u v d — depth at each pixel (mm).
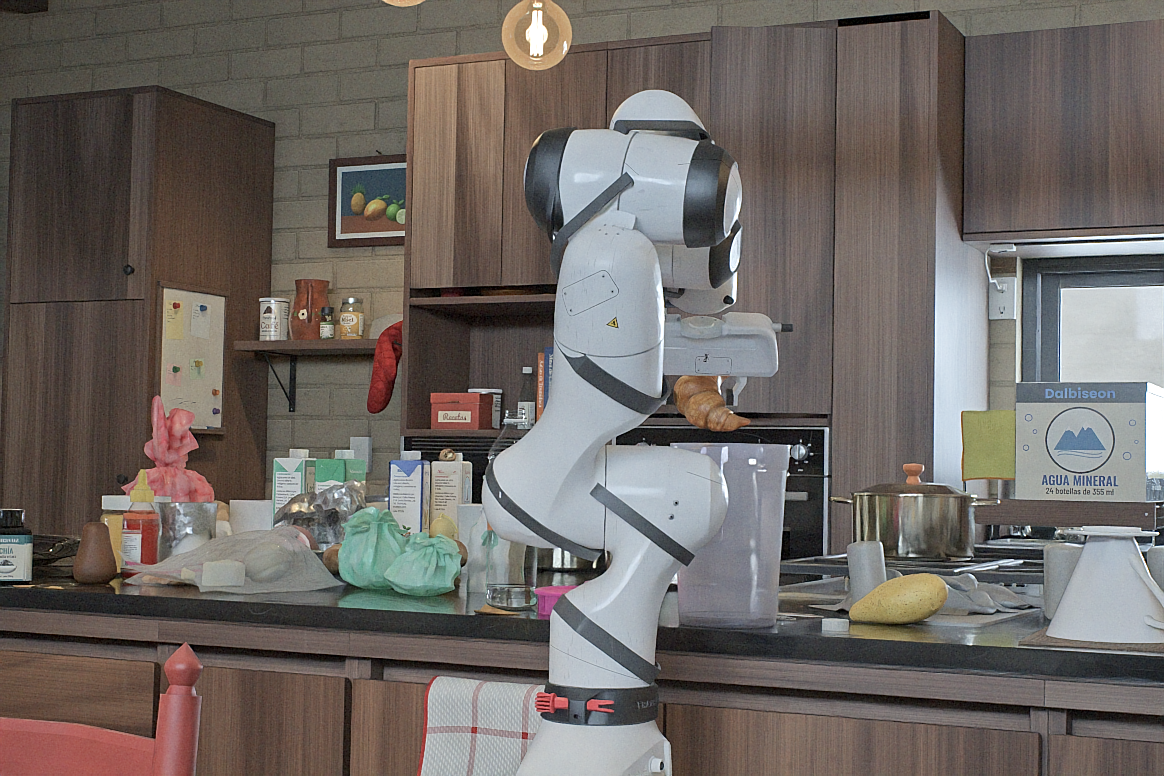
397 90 5767
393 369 5001
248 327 5824
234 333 5755
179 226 5499
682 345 2277
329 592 2511
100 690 2381
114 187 5449
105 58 6301
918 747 1899
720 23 5291
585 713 1764
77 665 2400
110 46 6294
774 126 4457
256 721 2269
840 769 1935
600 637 1779
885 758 1914
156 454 3139
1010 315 4847
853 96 4442
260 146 5888
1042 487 4246
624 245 1683
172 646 2360
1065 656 1859
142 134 5413
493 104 4887
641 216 1718
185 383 5510
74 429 5470
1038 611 2386
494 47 5618
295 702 2245
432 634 2189
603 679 1783
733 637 2019
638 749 1769
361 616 2235
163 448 3133
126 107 5445
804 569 2622
